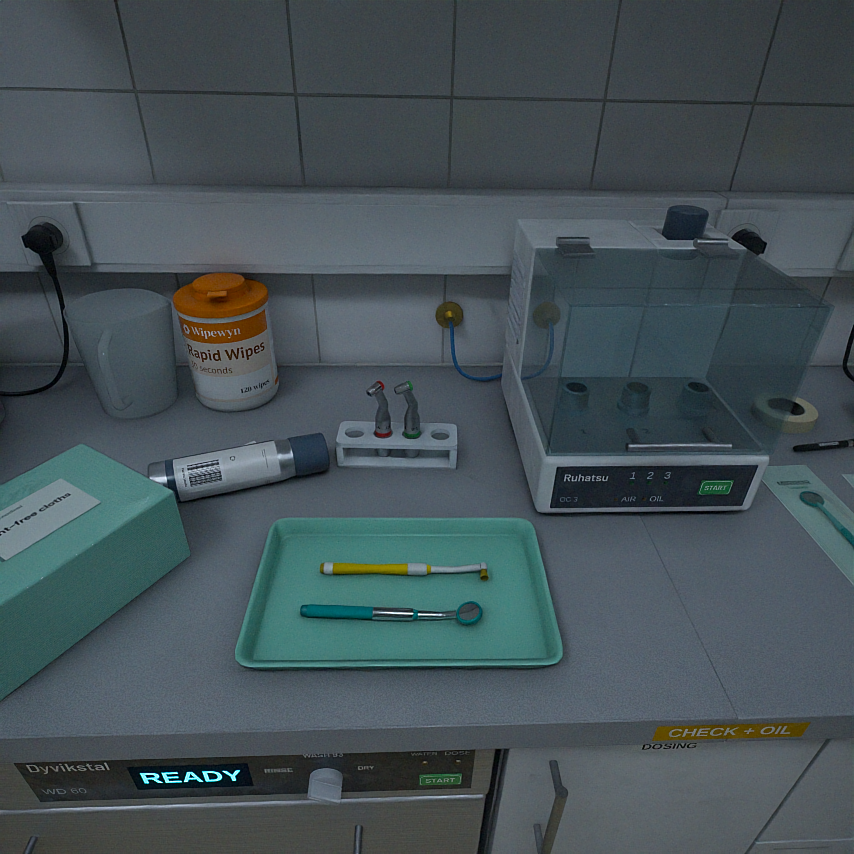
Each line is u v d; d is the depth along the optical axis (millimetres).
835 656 544
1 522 537
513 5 724
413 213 808
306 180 825
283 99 769
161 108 769
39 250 774
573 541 659
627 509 678
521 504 708
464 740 495
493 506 704
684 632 563
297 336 954
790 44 758
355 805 585
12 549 510
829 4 736
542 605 572
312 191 799
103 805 565
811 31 751
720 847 680
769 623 573
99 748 480
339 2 715
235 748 488
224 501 702
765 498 726
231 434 815
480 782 570
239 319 788
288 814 590
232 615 568
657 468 644
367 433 757
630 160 827
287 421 844
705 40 752
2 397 881
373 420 851
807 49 762
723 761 572
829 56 767
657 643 552
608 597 595
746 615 580
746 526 685
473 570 606
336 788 543
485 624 563
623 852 677
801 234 845
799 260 866
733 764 576
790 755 570
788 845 684
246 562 624
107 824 586
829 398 928
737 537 669
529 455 705
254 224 808
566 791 527
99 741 475
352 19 725
